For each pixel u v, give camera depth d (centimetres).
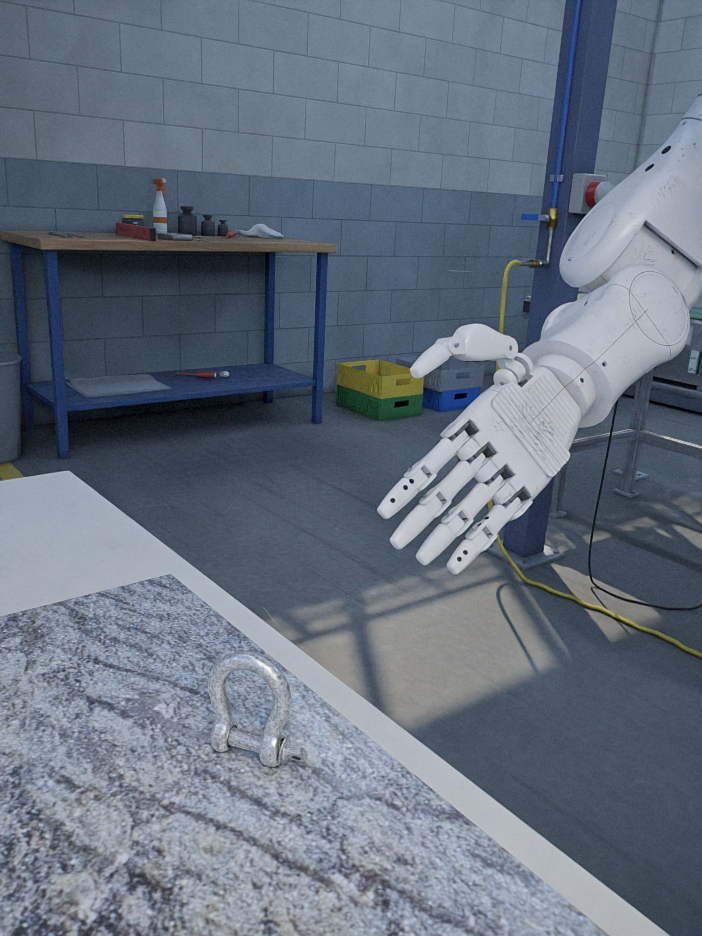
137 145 383.5
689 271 65.4
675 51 565.2
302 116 430.1
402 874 38.8
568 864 40.1
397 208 483.5
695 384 497.9
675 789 164.8
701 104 63.0
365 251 478.4
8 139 350.6
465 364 481.1
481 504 55.4
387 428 419.5
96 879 37.7
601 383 59.0
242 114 410.1
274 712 44.4
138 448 365.0
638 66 574.0
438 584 248.7
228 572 249.2
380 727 49.7
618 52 558.2
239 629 60.1
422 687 195.0
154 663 55.1
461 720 183.2
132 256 396.7
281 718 44.4
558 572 261.5
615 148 583.6
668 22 566.2
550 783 164.5
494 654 211.2
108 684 52.5
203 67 391.9
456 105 488.4
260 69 409.2
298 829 41.3
